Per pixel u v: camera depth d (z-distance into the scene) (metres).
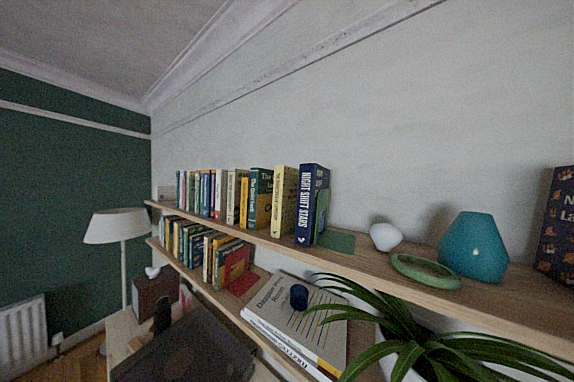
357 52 0.381
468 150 0.280
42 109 0.916
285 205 0.331
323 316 0.355
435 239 0.309
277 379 0.546
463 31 0.279
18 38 0.705
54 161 0.968
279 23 0.518
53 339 0.985
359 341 0.332
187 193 0.562
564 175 0.204
